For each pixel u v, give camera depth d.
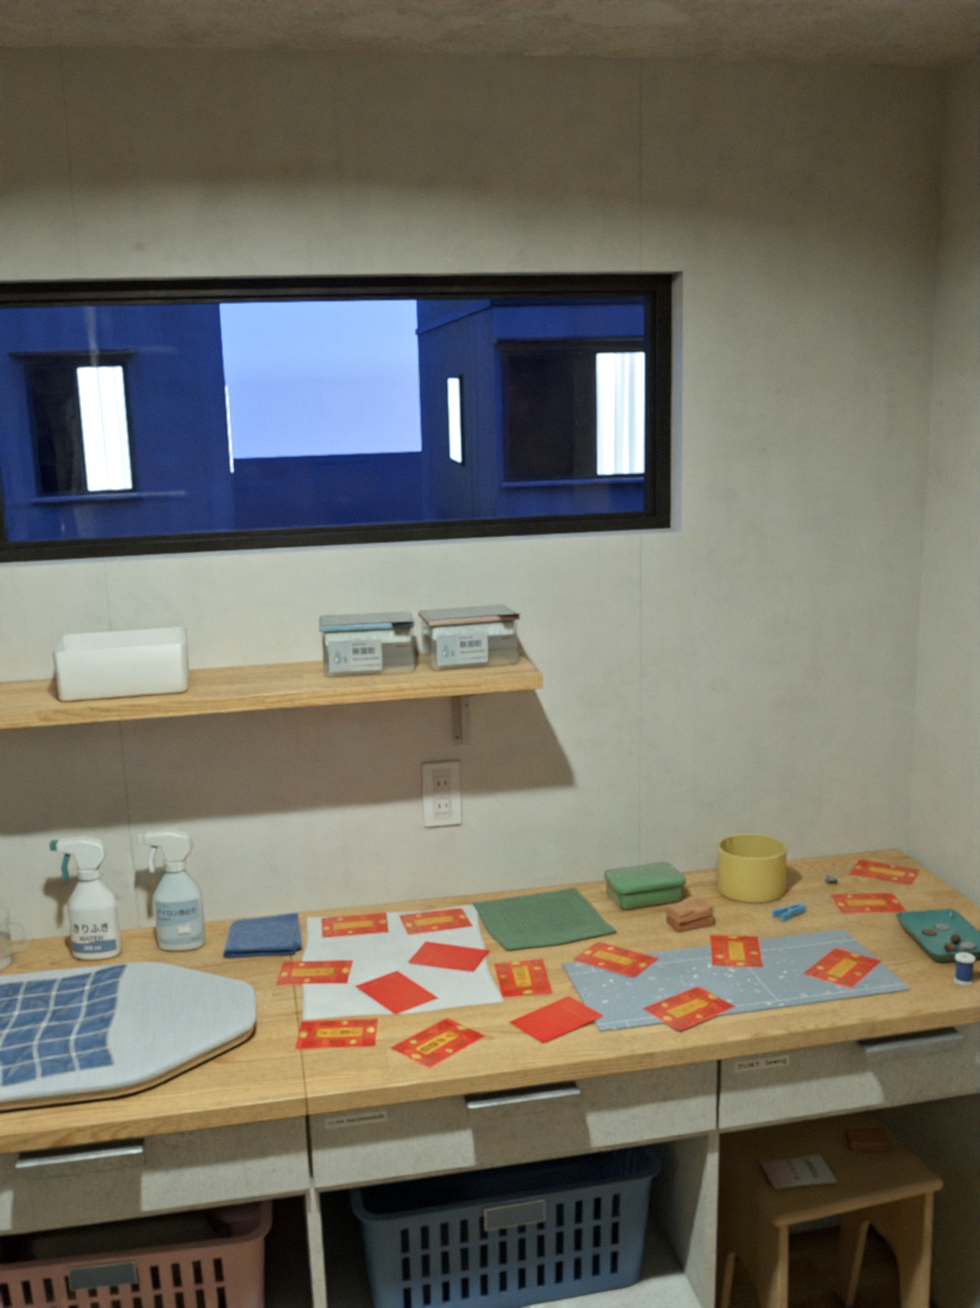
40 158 1.878
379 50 1.930
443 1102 1.712
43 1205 1.628
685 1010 1.830
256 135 1.932
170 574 2.051
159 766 2.116
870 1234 2.577
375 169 1.978
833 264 2.161
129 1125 1.603
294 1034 1.802
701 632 2.260
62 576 2.017
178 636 2.039
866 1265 2.487
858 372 2.213
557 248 2.061
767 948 2.025
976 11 1.775
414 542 2.162
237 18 1.734
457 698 2.191
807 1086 1.827
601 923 2.130
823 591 2.291
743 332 2.155
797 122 2.095
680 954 2.013
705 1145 1.844
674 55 2.005
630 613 2.225
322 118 1.945
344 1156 1.700
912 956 1.988
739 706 2.307
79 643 2.007
